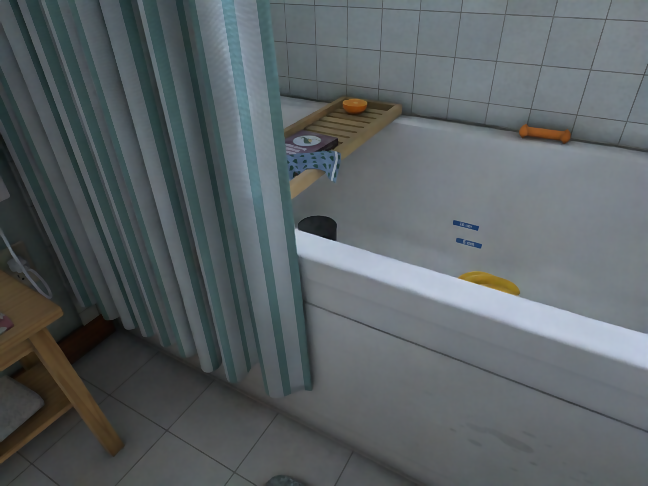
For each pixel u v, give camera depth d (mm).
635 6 946
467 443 767
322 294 767
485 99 1191
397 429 849
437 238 1353
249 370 949
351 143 1066
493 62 1137
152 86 624
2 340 692
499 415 695
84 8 590
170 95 584
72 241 953
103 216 846
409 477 915
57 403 881
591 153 1067
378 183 1388
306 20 1332
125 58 586
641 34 964
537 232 1207
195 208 683
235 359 887
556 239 1189
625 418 587
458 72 1191
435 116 1283
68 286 1113
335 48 1331
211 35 510
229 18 510
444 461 826
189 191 666
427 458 848
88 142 769
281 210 674
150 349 1226
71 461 962
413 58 1232
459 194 1274
